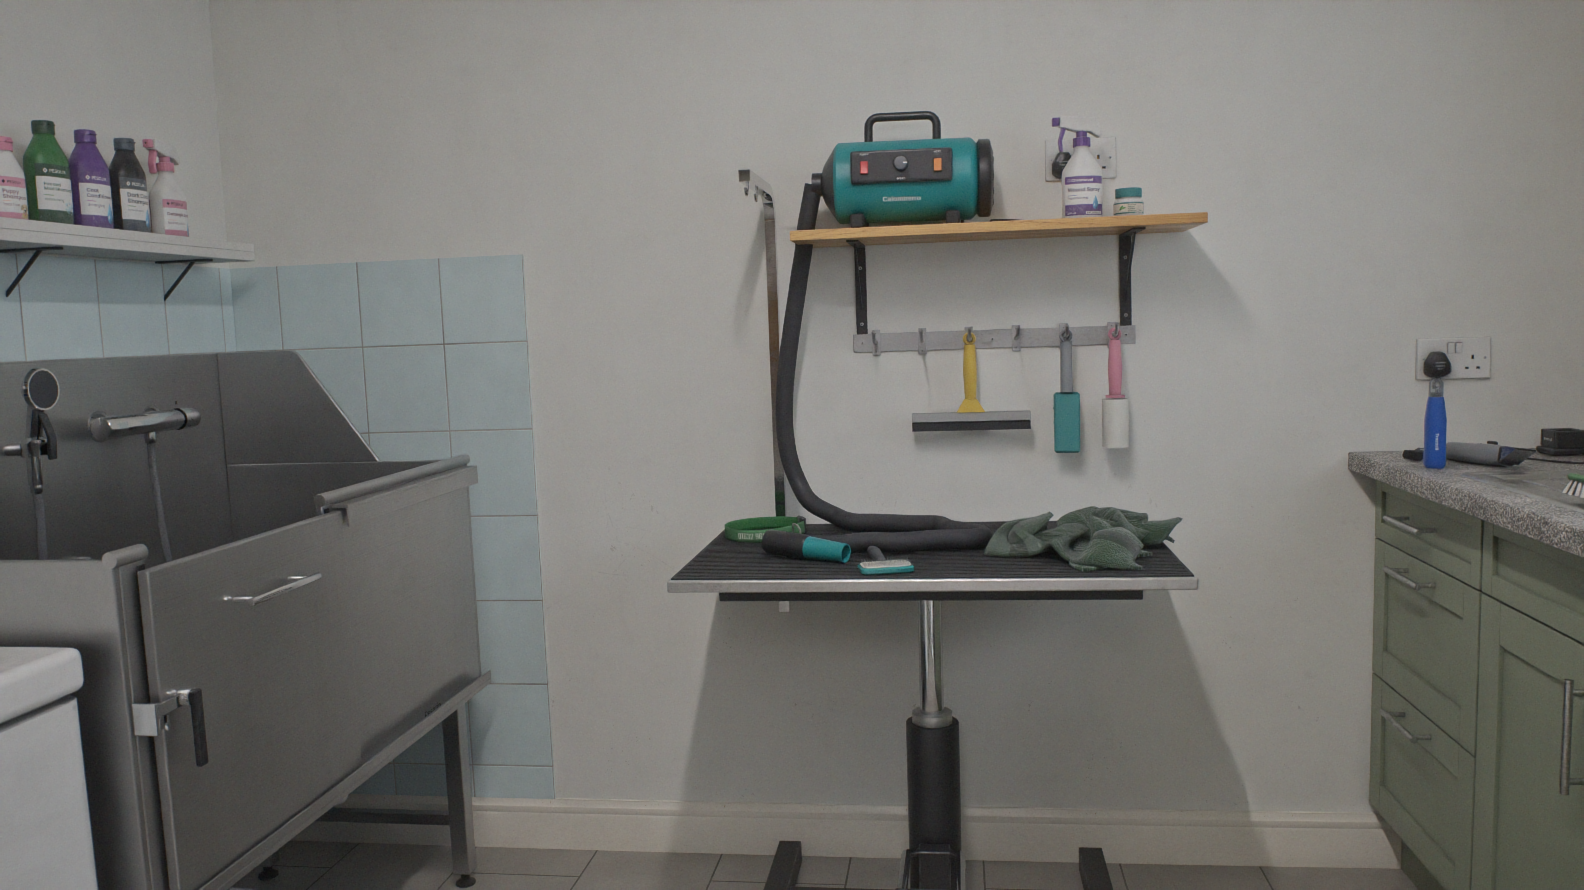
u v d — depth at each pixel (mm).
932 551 2198
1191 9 2385
